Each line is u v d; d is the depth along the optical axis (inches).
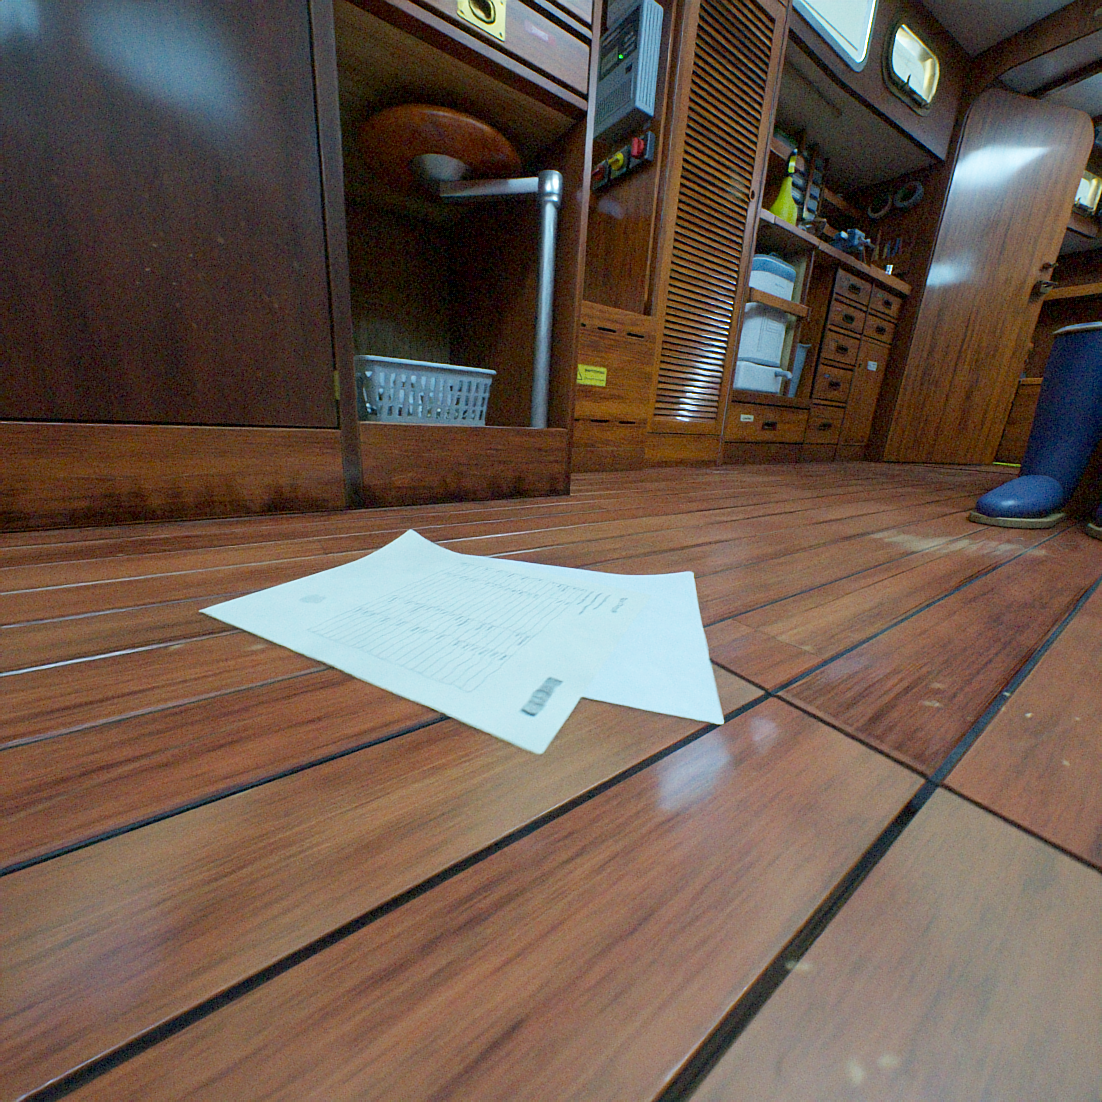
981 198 87.37
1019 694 10.43
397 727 8.34
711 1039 4.35
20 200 16.86
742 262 61.09
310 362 23.38
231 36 18.88
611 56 50.50
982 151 84.82
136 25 17.38
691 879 5.82
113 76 17.37
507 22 24.62
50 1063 3.95
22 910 5.11
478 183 30.66
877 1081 4.08
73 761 7.20
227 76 19.10
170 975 4.59
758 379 71.67
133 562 16.13
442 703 8.99
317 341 23.33
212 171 19.56
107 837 6.07
